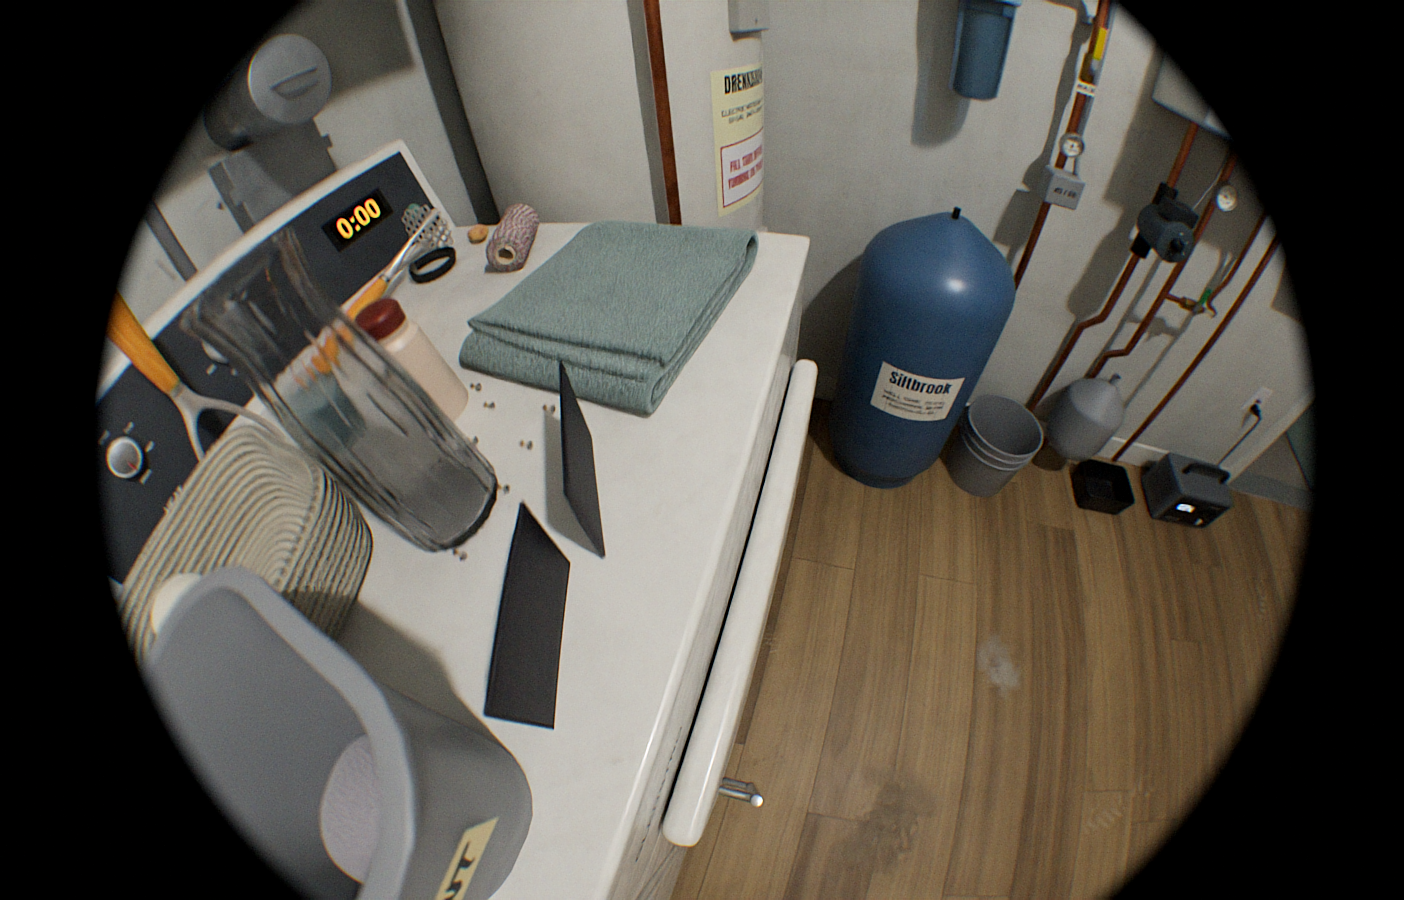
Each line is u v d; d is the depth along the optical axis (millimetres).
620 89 489
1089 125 647
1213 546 1051
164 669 85
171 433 286
